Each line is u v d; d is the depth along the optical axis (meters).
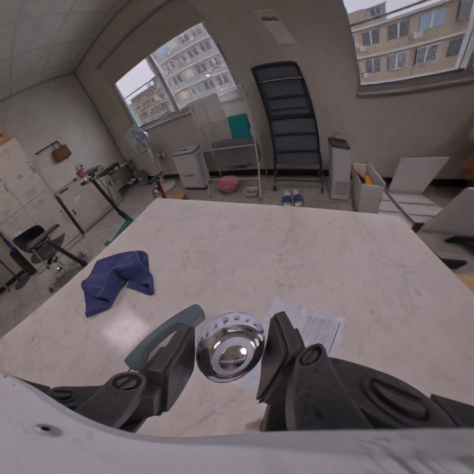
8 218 1.948
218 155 1.672
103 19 1.385
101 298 0.471
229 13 0.580
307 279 0.176
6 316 1.613
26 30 0.995
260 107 1.107
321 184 0.769
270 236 0.346
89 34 1.652
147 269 0.494
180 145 2.206
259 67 0.742
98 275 0.599
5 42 0.985
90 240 2.357
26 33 1.044
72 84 2.700
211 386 0.141
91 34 1.671
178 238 0.568
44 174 2.595
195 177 1.940
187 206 0.699
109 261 0.651
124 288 0.498
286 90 0.675
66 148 2.663
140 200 2.649
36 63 1.750
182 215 0.666
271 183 1.310
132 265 0.499
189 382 0.176
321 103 0.422
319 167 0.751
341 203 0.426
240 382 0.107
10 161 1.922
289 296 0.191
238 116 1.127
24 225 2.068
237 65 1.005
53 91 2.530
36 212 2.152
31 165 2.079
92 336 0.384
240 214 0.485
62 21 1.135
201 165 1.859
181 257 0.489
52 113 2.571
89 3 0.964
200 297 0.344
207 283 0.365
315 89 0.399
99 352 0.329
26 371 0.307
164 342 0.290
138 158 3.079
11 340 0.454
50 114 2.555
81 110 2.850
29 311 1.558
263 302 0.232
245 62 0.918
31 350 0.391
